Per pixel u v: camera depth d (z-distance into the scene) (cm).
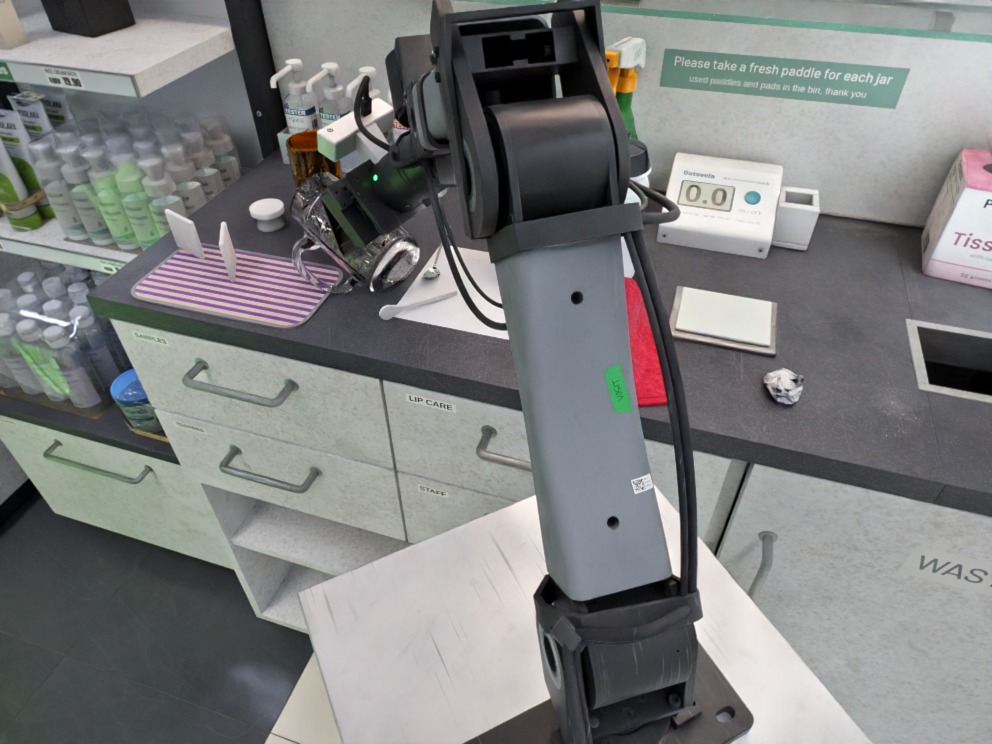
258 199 103.3
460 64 33.7
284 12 104.9
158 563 161.6
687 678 37.1
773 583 79.3
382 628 51.2
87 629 149.5
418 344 77.4
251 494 105.1
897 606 75.1
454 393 75.2
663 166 101.7
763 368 73.9
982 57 81.1
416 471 87.4
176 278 87.2
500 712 46.6
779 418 68.3
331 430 87.4
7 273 154.4
